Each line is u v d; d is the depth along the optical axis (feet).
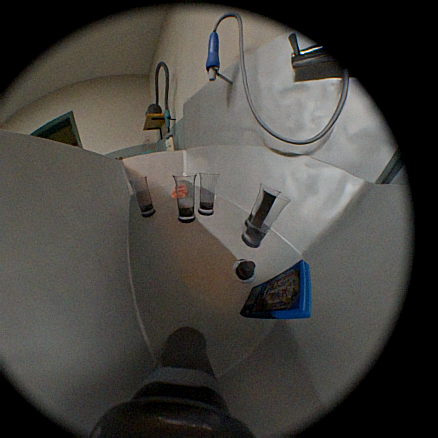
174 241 0.908
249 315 0.323
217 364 0.203
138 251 0.832
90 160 0.378
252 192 1.051
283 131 0.317
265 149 0.591
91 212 0.390
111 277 0.402
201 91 0.560
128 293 0.492
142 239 0.947
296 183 0.478
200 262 0.729
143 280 0.626
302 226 0.551
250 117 0.474
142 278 0.638
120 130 2.437
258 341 0.246
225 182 1.425
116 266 0.511
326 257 0.222
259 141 0.604
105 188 0.648
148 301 0.513
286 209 0.690
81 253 0.247
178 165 2.252
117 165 1.233
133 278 0.634
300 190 0.467
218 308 0.464
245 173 1.008
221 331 0.353
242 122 0.595
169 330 0.379
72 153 0.188
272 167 0.640
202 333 0.359
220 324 0.387
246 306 0.406
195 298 0.529
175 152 1.951
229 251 0.783
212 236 0.931
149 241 0.922
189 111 1.072
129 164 1.654
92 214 0.398
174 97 1.028
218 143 1.124
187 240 0.910
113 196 0.842
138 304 0.491
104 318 0.201
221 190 1.601
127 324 0.296
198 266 0.704
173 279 0.636
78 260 0.218
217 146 1.148
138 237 0.973
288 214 0.683
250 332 0.306
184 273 0.668
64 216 0.185
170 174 2.342
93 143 2.136
